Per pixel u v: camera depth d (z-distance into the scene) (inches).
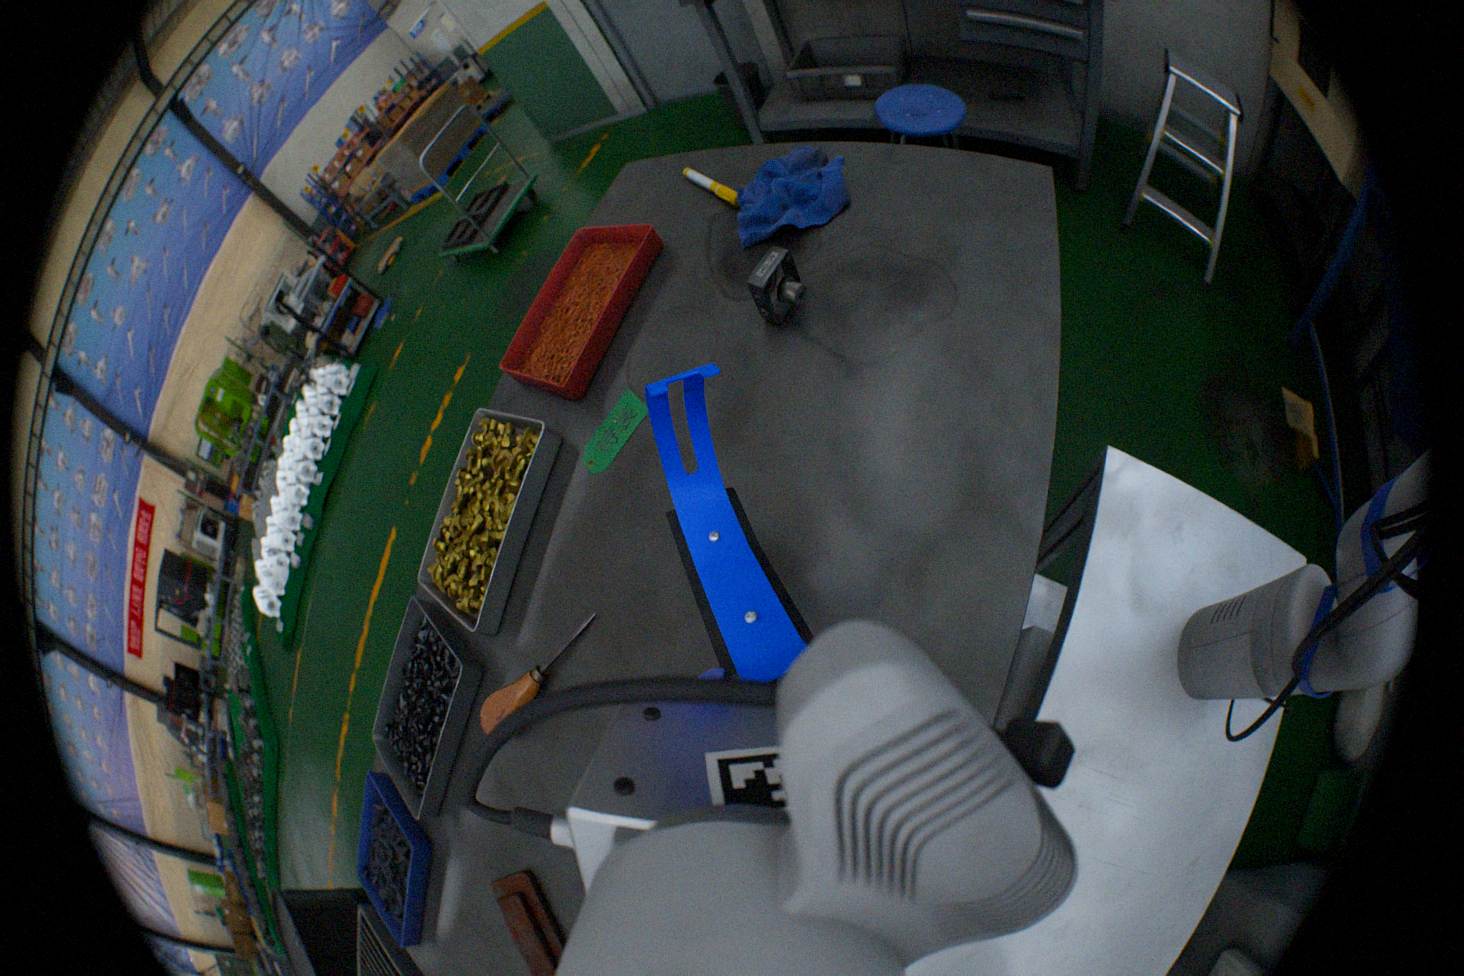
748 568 10.45
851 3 57.57
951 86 53.99
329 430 111.66
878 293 16.55
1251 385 28.03
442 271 121.90
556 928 12.27
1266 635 5.33
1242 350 29.51
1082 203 46.45
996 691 10.61
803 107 64.43
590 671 15.95
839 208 18.65
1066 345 42.61
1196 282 35.09
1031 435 12.51
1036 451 12.29
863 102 59.50
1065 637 13.65
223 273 198.27
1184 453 32.25
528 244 98.84
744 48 78.65
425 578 20.49
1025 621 31.85
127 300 97.36
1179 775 8.84
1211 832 6.51
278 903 19.74
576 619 16.96
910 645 2.62
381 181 179.81
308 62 188.41
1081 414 39.71
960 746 2.08
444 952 13.22
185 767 147.11
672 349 19.68
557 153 116.71
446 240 111.46
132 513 133.11
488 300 97.21
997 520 12.23
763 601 9.55
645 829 3.67
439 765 16.23
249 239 213.85
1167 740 9.81
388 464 94.35
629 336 21.12
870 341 16.00
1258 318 28.20
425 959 13.30
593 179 97.85
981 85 51.79
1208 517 11.59
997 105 49.10
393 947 14.93
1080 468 38.22
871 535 13.74
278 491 117.34
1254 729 4.73
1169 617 11.53
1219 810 6.72
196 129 106.19
